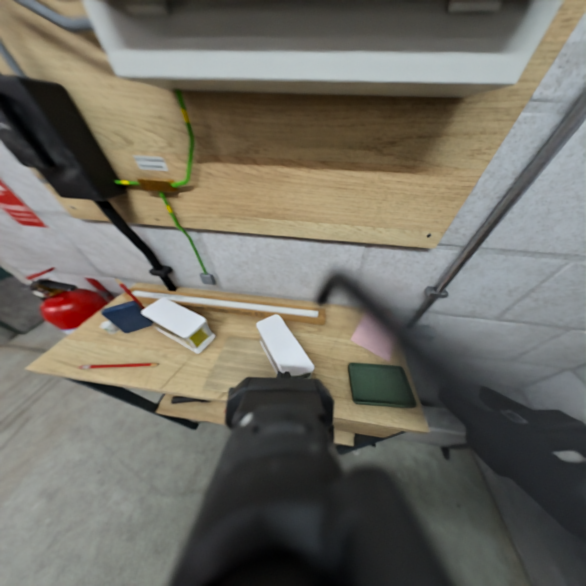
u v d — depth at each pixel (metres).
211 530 0.066
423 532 0.059
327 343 0.462
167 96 0.272
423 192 0.317
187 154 0.322
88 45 0.247
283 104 0.263
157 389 0.370
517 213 0.337
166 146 0.318
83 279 0.656
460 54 0.163
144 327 0.477
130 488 0.849
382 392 0.375
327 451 0.104
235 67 0.186
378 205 0.341
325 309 0.511
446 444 0.915
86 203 0.417
